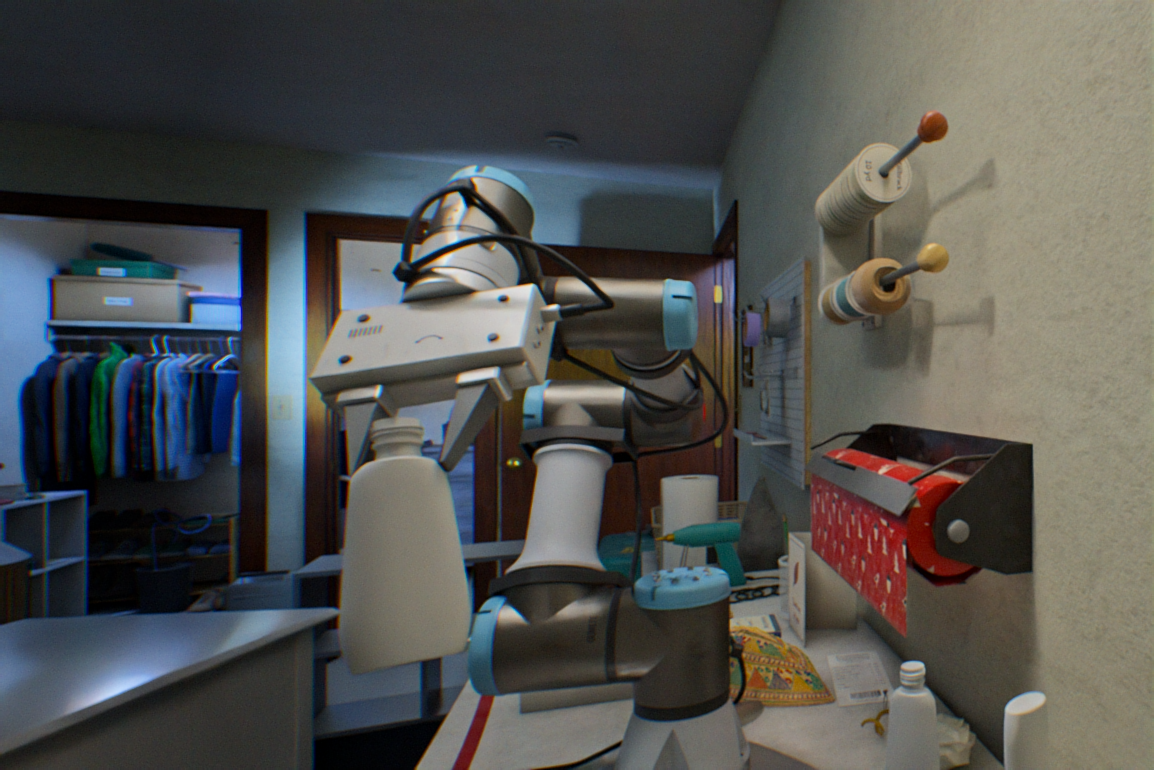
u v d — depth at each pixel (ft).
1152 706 1.973
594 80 9.095
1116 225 2.123
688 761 2.303
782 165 7.166
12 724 4.002
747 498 9.531
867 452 3.974
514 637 2.225
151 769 4.705
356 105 9.876
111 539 15.073
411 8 7.363
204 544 15.217
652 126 10.698
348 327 1.589
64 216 10.579
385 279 17.006
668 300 2.148
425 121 10.474
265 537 11.407
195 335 15.693
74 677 4.653
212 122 10.491
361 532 1.322
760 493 5.816
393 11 7.420
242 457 11.298
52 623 5.731
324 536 11.686
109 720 4.450
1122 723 2.096
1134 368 2.046
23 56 8.399
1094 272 2.227
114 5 7.290
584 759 2.618
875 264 3.310
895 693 2.368
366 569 1.308
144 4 7.273
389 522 1.337
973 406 3.038
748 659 3.233
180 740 4.899
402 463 1.372
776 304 5.969
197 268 15.713
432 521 1.375
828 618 4.135
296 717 5.866
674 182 13.611
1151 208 1.978
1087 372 2.261
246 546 11.309
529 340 1.603
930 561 2.474
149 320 14.647
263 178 11.458
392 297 17.056
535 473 12.358
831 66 5.315
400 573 1.324
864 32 4.528
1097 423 2.212
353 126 10.666
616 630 2.295
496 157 12.112
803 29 6.236
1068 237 2.362
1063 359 2.390
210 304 15.019
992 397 2.874
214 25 7.696
